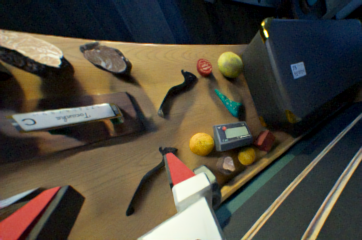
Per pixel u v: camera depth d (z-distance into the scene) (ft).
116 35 3.046
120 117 0.864
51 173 0.752
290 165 1.234
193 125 1.144
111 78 0.887
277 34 1.086
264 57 1.122
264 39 1.051
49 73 0.698
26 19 2.526
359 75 2.114
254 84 1.373
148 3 3.429
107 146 0.853
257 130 1.563
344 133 1.577
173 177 0.214
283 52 1.120
